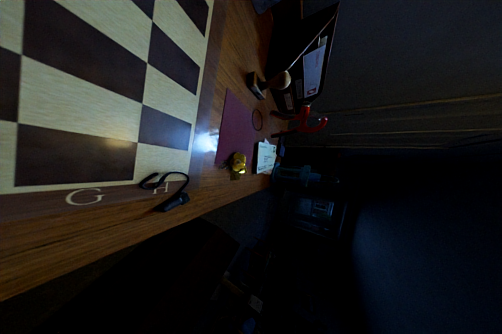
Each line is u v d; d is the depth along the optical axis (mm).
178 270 523
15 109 54
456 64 319
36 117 58
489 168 1145
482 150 1013
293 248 4565
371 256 2516
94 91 71
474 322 1044
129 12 78
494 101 440
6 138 53
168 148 115
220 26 140
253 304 1482
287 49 245
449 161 1462
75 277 514
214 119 159
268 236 4411
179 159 126
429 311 1368
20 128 55
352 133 950
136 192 99
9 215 57
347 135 992
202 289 669
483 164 1190
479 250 1100
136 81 87
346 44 298
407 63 330
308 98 420
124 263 659
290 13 239
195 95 129
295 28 242
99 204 82
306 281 3412
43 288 450
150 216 112
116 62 77
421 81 384
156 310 438
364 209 3163
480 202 1156
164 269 719
